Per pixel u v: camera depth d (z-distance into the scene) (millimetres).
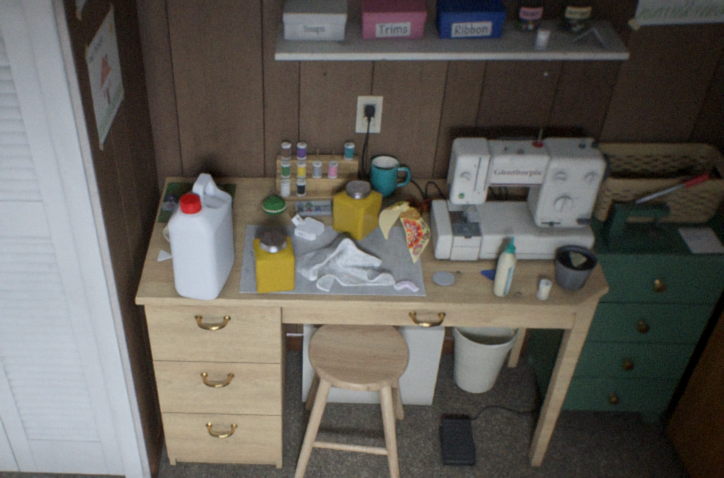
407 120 2354
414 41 2066
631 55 2184
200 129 2416
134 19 2157
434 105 2317
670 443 2636
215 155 2472
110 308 2045
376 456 2635
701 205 2256
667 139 2343
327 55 2033
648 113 2292
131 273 2184
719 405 2348
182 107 2371
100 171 1835
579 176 2005
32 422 2454
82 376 2299
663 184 2204
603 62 2201
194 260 1997
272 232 2065
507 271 2007
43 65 1615
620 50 1992
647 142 2353
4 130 1773
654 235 2226
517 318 2119
